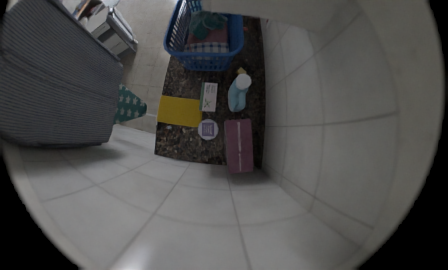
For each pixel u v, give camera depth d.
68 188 0.089
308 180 0.237
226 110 0.749
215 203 0.274
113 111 0.570
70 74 0.271
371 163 0.081
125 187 0.240
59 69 0.213
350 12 0.145
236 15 0.695
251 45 0.882
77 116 0.318
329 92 0.238
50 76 0.172
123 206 0.158
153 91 1.691
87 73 0.374
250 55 0.857
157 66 1.802
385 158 0.056
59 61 0.209
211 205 0.262
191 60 0.644
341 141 0.173
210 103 0.698
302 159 0.295
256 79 0.808
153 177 0.370
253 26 0.938
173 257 0.069
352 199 0.083
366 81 0.129
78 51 0.301
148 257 0.052
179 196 0.286
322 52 0.265
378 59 0.097
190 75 0.807
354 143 0.137
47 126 0.149
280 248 0.085
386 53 0.077
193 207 0.242
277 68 0.576
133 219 0.131
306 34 0.336
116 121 0.724
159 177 0.385
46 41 0.130
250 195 0.324
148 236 0.101
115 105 0.586
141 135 1.183
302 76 0.366
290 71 0.449
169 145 0.681
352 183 0.104
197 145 0.687
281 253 0.072
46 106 0.156
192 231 0.148
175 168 0.519
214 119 0.733
